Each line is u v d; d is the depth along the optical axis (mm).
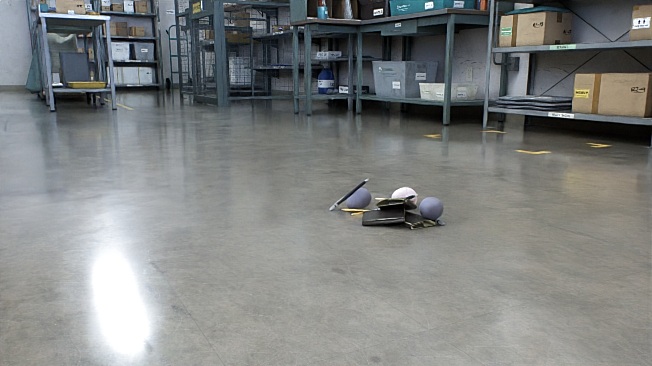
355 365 733
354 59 5144
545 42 3318
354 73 5877
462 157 2450
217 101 5686
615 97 2912
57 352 771
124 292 973
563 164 2269
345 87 5408
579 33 3490
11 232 1332
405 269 1082
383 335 815
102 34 9522
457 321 861
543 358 753
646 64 3142
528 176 2018
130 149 2690
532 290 982
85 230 1346
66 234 1314
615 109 2918
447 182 1911
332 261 1127
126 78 9646
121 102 6398
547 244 1239
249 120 4210
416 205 1589
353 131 3472
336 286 998
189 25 6749
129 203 1614
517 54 3933
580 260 1137
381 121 4132
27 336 817
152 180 1945
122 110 5183
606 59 3348
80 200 1651
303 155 2508
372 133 3364
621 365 738
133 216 1472
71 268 1091
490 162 2319
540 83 3783
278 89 7676
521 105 3459
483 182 1911
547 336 815
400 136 3214
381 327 840
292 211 1522
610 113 2944
